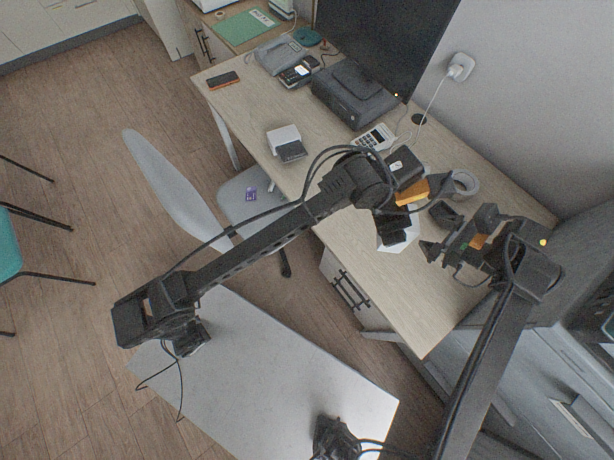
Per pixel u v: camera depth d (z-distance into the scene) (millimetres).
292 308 1478
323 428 752
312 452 772
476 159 1004
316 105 1121
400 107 1117
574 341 449
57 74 2303
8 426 1243
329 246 857
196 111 2108
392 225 507
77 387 1314
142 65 2347
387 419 806
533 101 797
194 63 2356
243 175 1313
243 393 834
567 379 495
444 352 910
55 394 1301
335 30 957
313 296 1506
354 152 390
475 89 919
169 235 1661
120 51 2433
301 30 1310
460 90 965
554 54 698
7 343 1397
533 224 444
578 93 701
